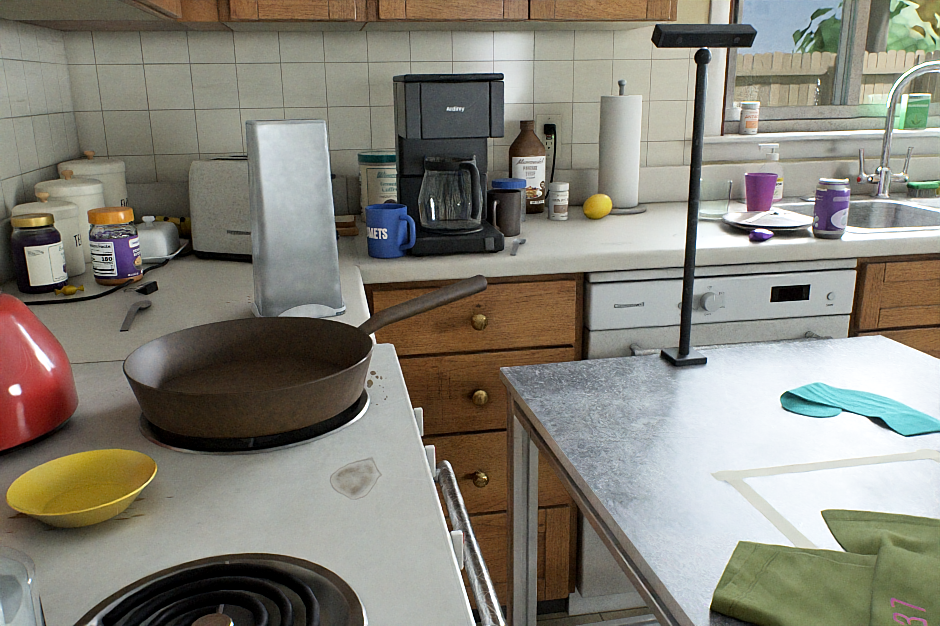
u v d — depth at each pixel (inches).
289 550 23.02
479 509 68.32
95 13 57.21
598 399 49.30
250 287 53.38
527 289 63.81
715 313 66.74
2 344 28.73
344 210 82.39
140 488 24.70
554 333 65.21
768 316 67.67
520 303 64.02
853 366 54.35
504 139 84.39
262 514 24.98
